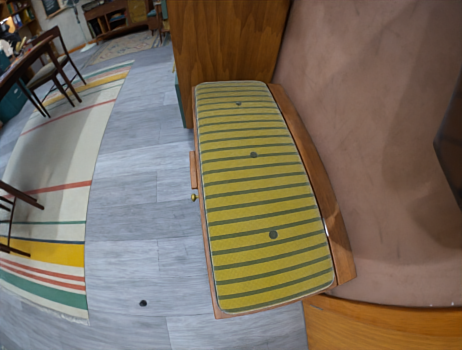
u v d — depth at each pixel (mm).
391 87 207
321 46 363
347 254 365
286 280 316
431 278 132
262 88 589
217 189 403
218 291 310
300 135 529
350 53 277
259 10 424
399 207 233
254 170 429
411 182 203
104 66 1548
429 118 145
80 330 492
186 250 758
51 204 788
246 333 592
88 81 1400
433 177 154
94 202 828
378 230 288
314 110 486
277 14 437
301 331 587
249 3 398
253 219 374
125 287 652
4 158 929
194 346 551
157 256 735
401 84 182
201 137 474
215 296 322
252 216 377
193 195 578
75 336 464
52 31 685
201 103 536
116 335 527
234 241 352
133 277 679
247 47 567
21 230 670
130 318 584
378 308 233
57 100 1283
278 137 482
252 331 596
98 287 630
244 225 368
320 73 409
